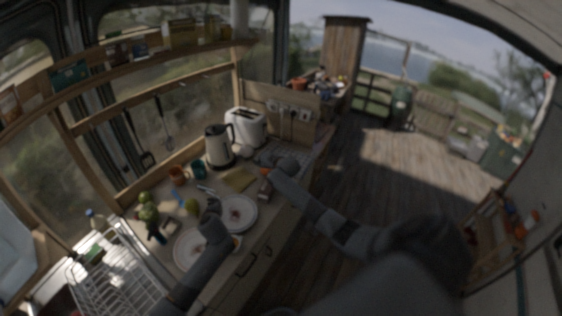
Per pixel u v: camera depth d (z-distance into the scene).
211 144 0.910
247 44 0.889
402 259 0.118
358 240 0.338
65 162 1.793
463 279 0.116
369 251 0.282
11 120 0.190
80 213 1.989
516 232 0.516
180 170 0.914
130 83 4.291
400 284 0.098
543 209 0.346
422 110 2.822
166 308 0.304
